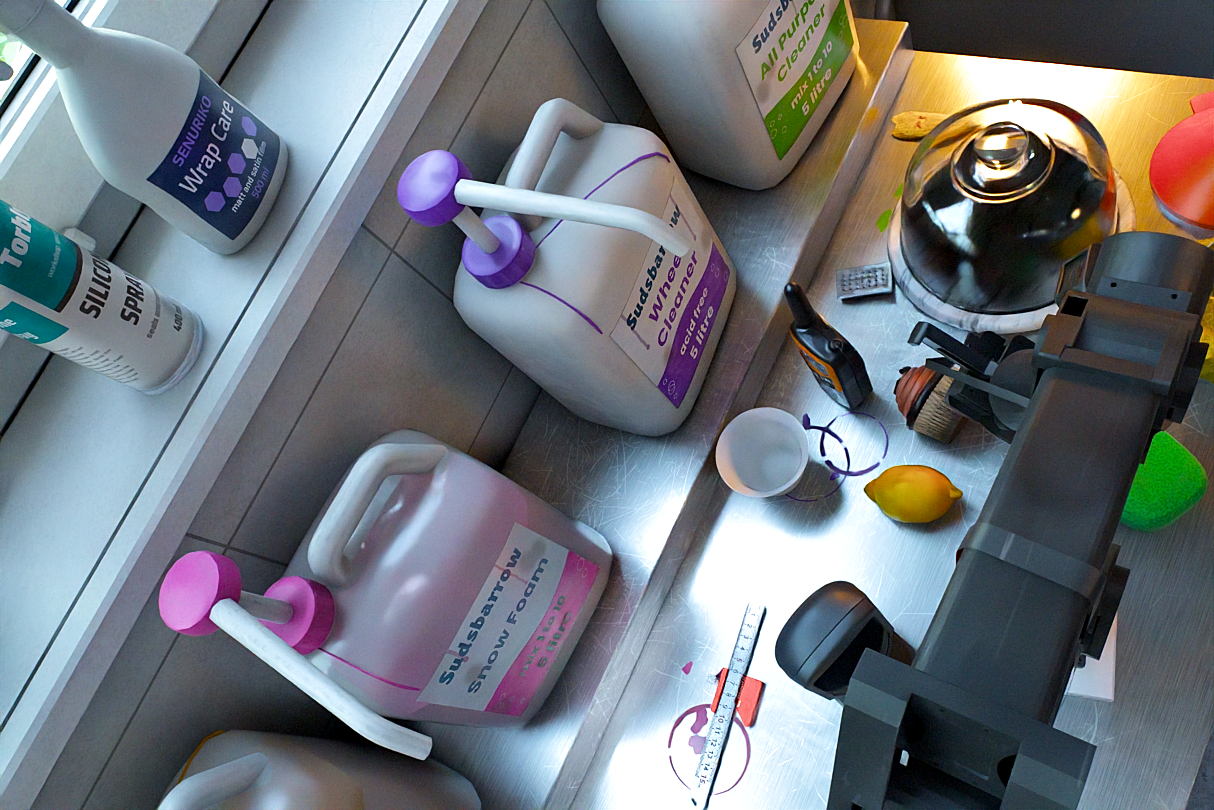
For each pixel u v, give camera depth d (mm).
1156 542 680
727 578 804
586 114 676
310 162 630
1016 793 325
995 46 1340
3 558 607
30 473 629
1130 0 1161
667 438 823
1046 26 1262
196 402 586
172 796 558
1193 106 787
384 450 599
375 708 597
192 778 571
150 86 538
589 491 835
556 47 778
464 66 699
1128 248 518
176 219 585
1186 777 622
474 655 651
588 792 784
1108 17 1201
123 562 559
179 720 663
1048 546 379
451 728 804
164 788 670
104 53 519
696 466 801
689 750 763
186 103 557
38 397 658
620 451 838
